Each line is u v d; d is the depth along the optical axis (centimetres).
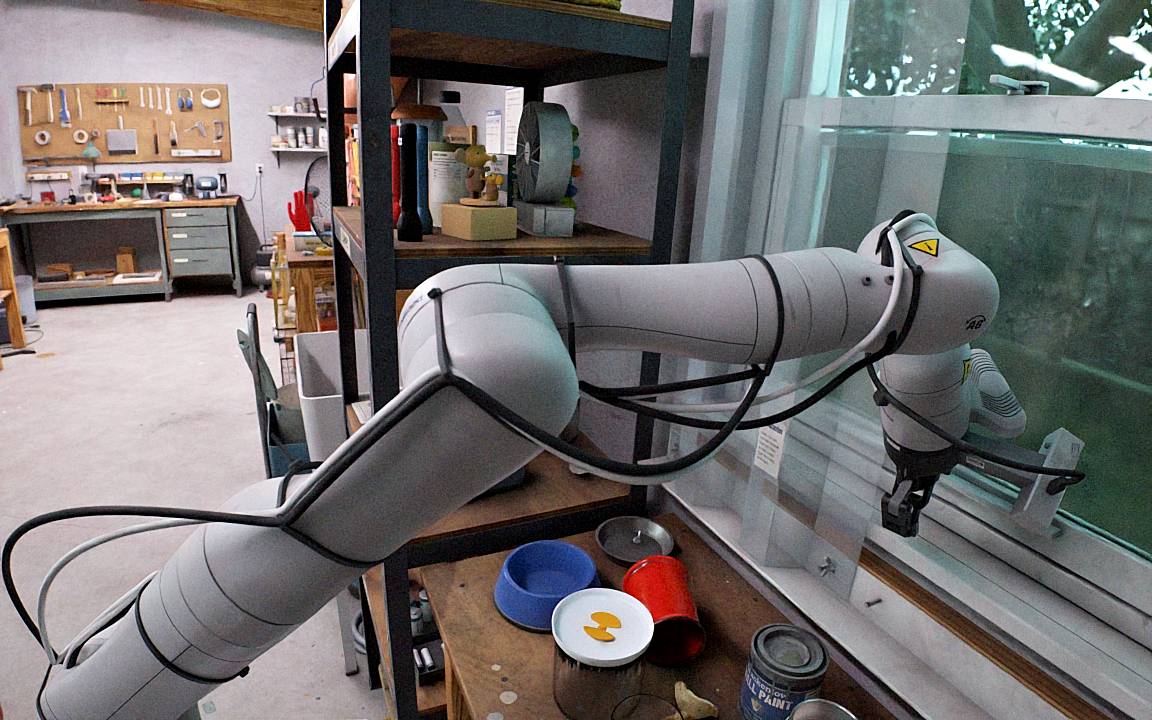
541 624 81.9
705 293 37.1
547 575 92.5
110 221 546.8
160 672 36.5
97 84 505.5
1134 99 47.5
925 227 42.7
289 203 337.7
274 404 223.7
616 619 69.5
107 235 549.1
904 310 38.7
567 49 108.4
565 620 69.5
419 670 112.4
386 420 29.4
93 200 505.3
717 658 79.4
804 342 38.1
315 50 580.2
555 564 93.6
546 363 30.4
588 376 141.0
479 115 197.4
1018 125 57.6
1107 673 46.7
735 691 74.2
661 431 114.6
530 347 30.3
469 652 78.0
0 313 398.6
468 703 70.9
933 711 56.6
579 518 106.8
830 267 38.2
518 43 104.6
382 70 72.1
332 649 179.3
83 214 488.1
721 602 90.0
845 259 38.9
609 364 131.1
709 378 38.8
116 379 362.8
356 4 71.1
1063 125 53.6
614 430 131.7
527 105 100.2
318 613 193.2
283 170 602.1
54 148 505.0
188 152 554.3
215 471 270.9
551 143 94.0
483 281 33.9
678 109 90.5
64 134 505.4
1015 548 61.2
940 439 51.1
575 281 37.5
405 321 34.5
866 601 69.9
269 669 169.3
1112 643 50.2
